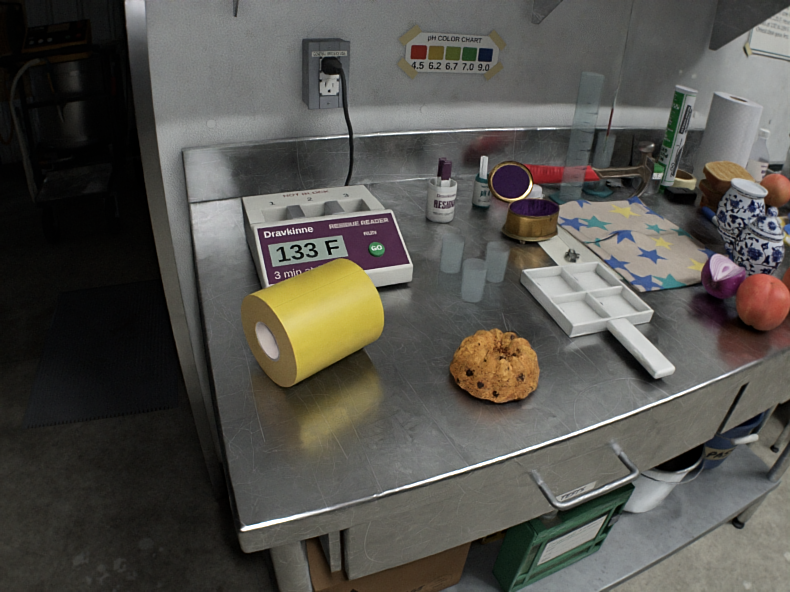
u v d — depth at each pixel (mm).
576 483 611
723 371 614
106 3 3274
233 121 905
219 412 518
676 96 1044
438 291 731
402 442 503
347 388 561
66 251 2469
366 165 1021
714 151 1128
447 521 540
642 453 645
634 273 801
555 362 617
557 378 593
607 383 589
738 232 814
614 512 1016
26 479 1346
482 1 949
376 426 518
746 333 687
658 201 1088
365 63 938
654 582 1226
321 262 694
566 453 533
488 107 1079
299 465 471
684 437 679
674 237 925
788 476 1513
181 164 909
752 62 1291
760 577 1207
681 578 1230
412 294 721
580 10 1029
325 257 699
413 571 900
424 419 530
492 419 535
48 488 1336
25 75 3256
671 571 1251
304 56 867
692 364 624
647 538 1114
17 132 2135
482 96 1060
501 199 897
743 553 1280
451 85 1023
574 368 609
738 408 718
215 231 841
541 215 923
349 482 459
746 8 1060
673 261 845
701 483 1248
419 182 1066
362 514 454
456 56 989
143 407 1656
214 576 1197
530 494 579
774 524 1356
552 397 566
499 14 976
